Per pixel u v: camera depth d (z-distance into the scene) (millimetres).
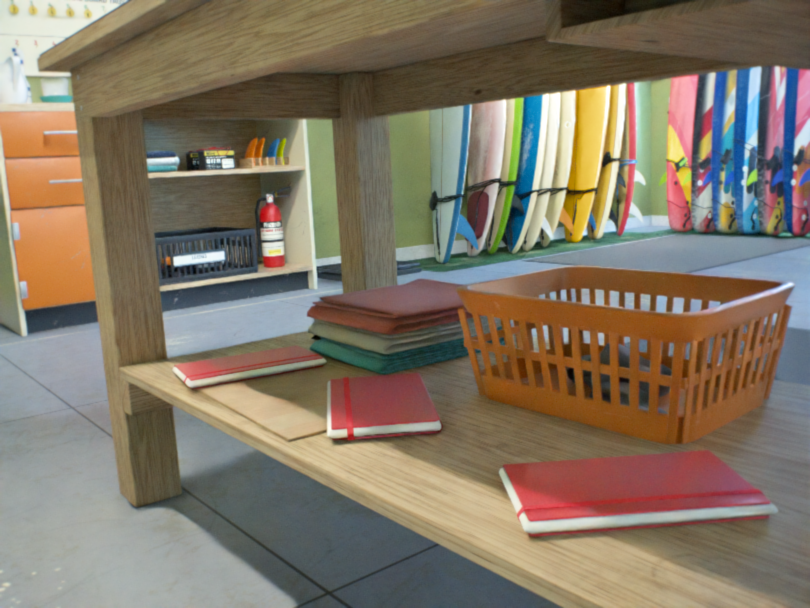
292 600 1038
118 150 1272
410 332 1210
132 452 1341
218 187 3960
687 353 2211
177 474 1399
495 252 5016
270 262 3818
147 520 1306
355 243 1628
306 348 1384
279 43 758
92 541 1235
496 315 972
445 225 4472
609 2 636
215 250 3509
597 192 5191
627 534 637
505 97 1309
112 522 1303
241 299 3640
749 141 5138
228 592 1065
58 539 1247
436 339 1243
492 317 976
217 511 1330
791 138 4859
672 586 554
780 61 807
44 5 3358
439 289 1398
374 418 912
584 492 684
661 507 644
